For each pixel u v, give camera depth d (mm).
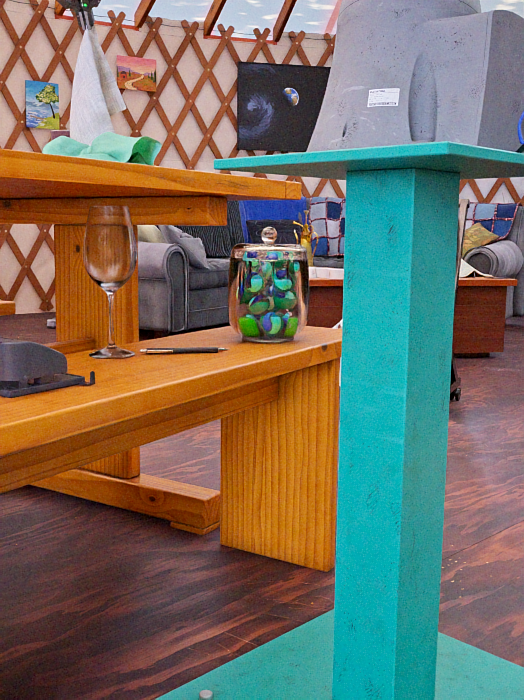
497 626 1304
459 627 1300
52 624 1293
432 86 859
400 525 960
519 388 3303
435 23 857
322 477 1483
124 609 1348
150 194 1576
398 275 927
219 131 6520
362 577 1009
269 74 6488
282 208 6262
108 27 6020
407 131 849
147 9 5880
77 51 5919
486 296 4019
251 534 1585
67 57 5882
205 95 6437
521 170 918
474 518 1797
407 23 861
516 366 3844
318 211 6175
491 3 6208
